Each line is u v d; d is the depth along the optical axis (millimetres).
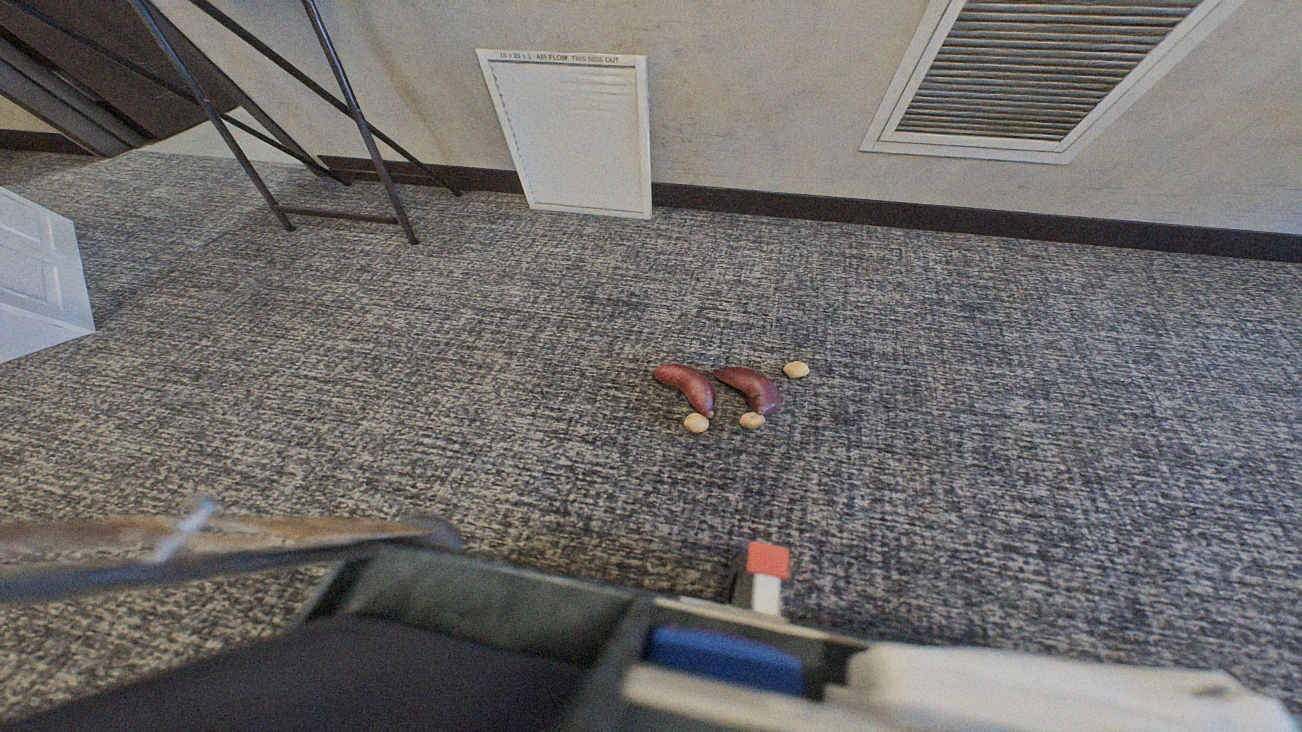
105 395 866
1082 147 893
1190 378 854
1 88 1293
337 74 869
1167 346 907
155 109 1588
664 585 630
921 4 712
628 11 799
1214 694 301
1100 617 596
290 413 832
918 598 614
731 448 770
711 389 799
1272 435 771
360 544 405
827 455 759
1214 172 898
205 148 1583
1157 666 560
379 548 426
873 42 778
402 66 993
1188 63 726
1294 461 739
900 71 814
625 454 766
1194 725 279
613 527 684
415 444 785
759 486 724
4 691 561
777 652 360
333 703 215
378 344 945
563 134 1050
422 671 282
